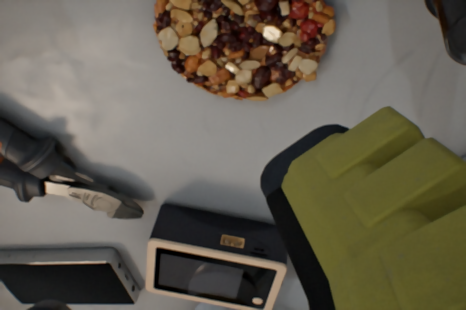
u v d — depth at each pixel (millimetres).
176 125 348
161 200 403
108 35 308
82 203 391
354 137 63
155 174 384
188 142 357
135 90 333
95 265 450
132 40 308
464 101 306
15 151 357
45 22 307
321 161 64
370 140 60
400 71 298
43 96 347
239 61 298
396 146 59
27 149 358
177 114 342
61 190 386
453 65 291
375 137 60
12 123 367
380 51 291
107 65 323
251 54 293
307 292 51
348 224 52
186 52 297
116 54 316
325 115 326
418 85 303
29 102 352
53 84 339
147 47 310
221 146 356
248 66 297
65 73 331
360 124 64
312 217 58
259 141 348
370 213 50
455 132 322
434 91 304
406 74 299
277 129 339
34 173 367
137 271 474
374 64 297
